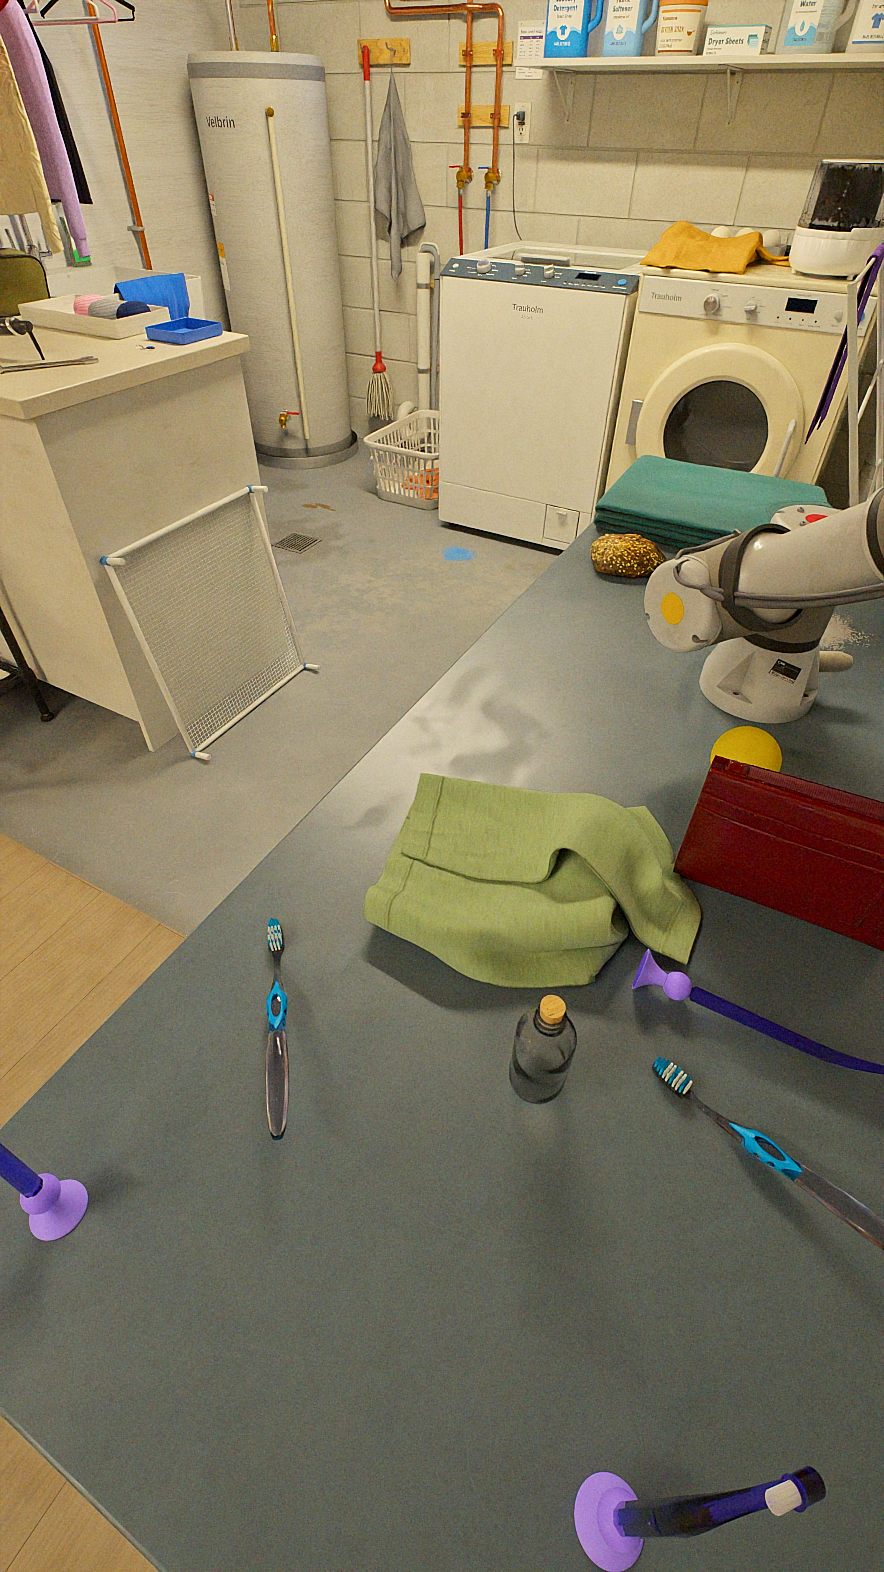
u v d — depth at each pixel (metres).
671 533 1.107
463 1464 0.353
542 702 0.816
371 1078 0.494
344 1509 0.341
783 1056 0.510
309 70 2.673
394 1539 0.334
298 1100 0.483
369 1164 0.454
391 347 3.511
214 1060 0.502
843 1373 0.381
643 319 2.222
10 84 1.911
